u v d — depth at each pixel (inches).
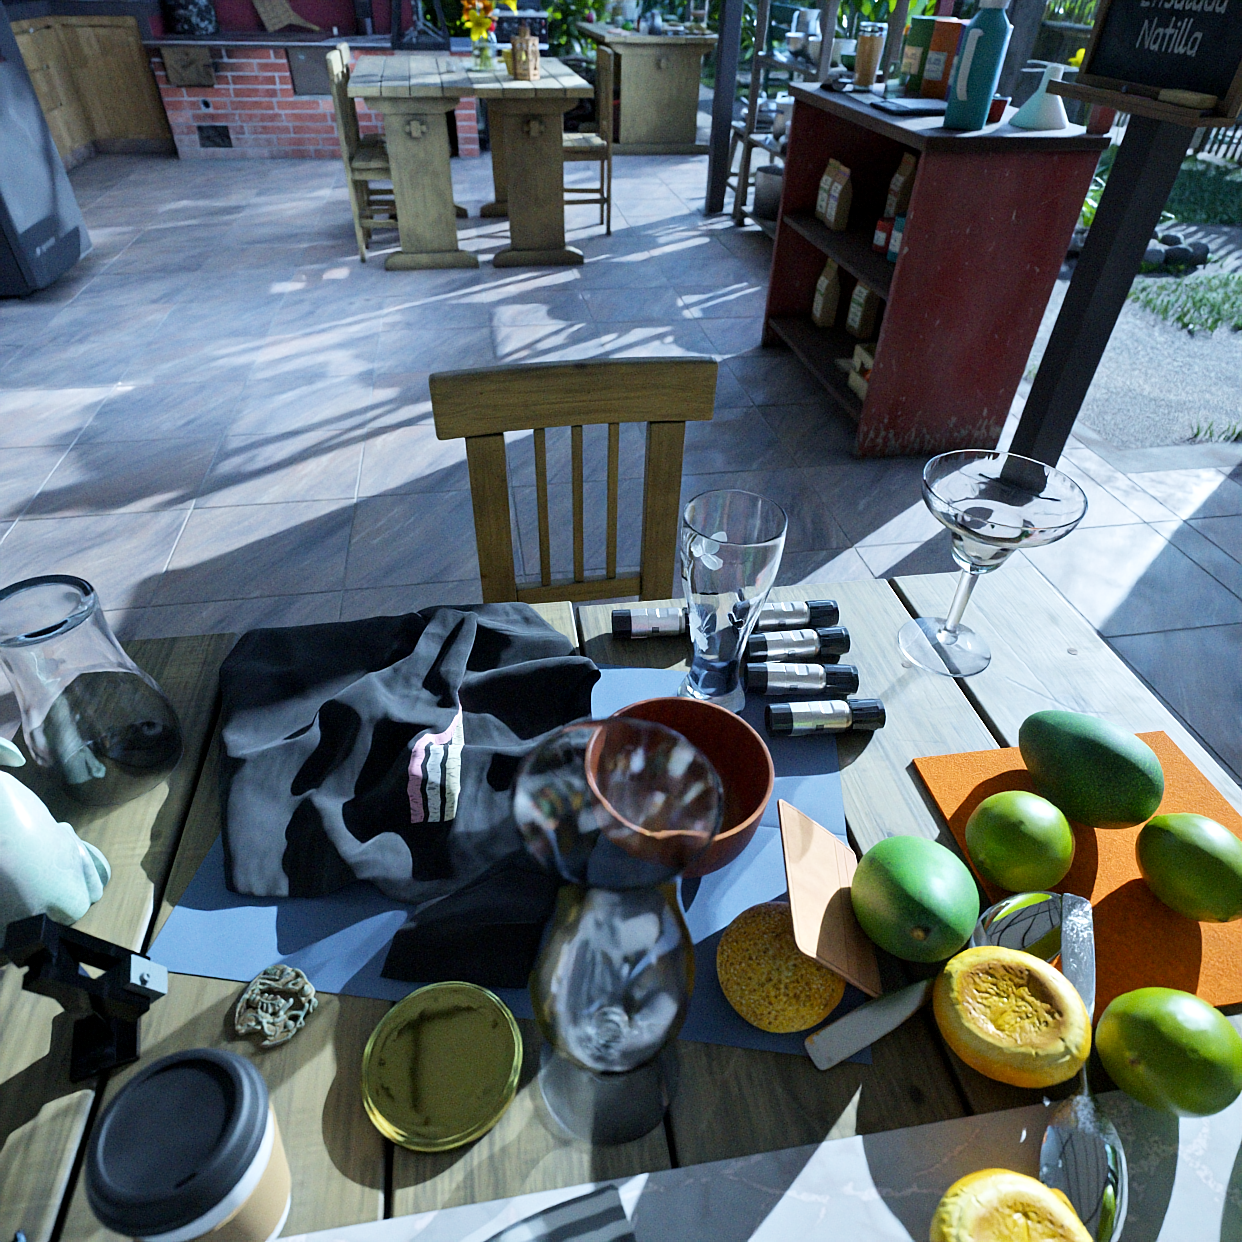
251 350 124.29
